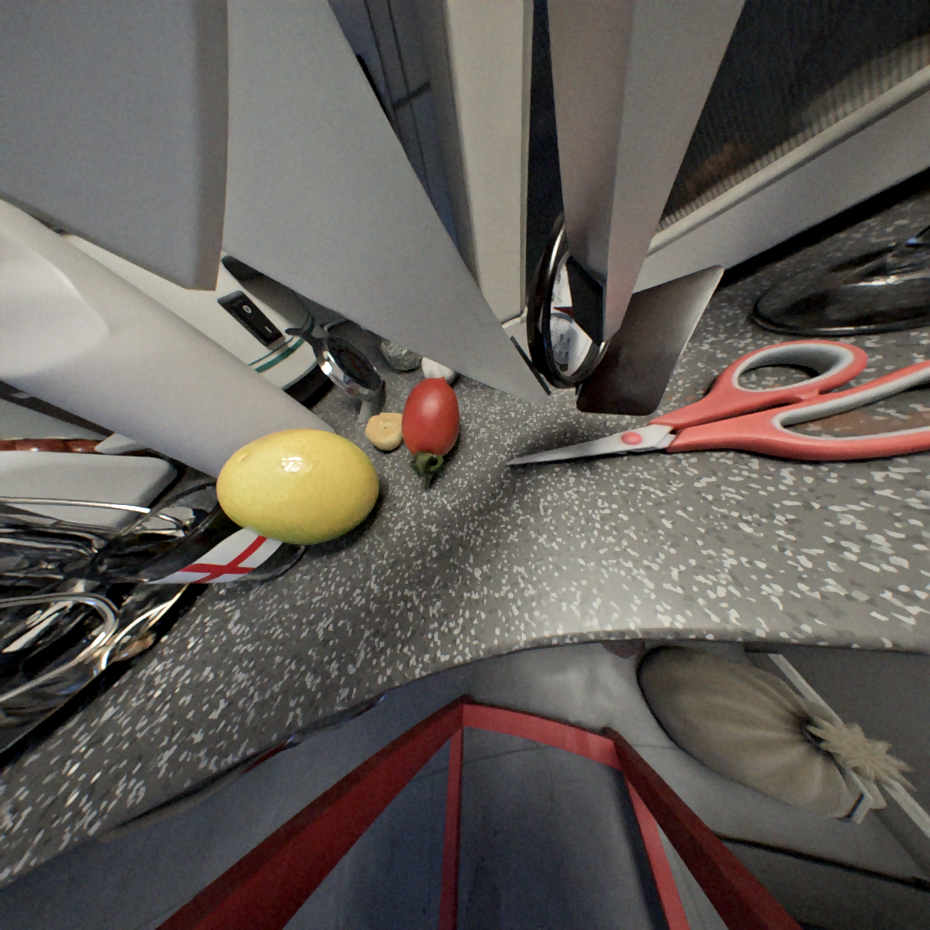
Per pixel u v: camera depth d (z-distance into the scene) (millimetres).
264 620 180
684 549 135
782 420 153
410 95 388
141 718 171
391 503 206
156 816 243
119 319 175
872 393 149
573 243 76
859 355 161
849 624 116
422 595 155
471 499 185
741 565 129
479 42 136
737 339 203
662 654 696
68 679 181
